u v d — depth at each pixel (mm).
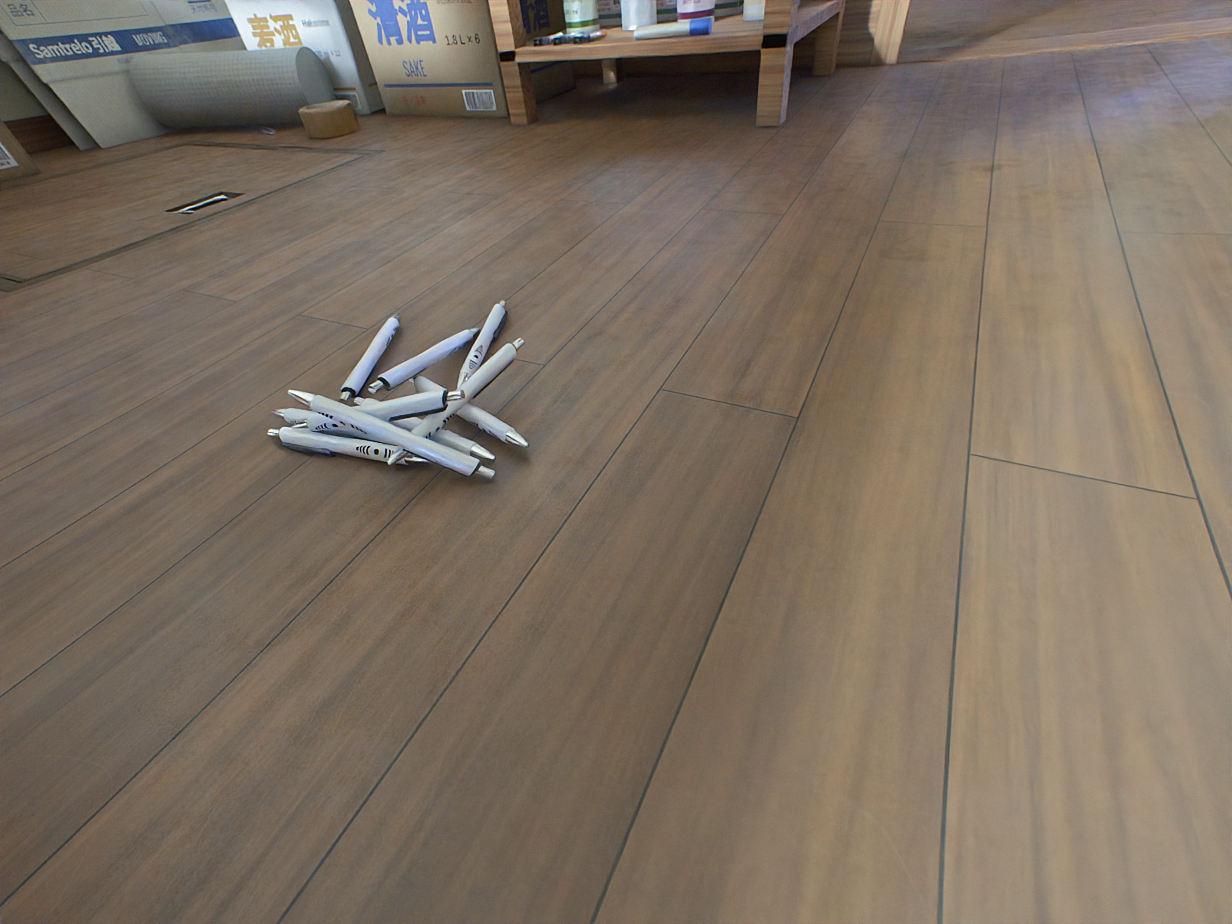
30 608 320
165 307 621
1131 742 216
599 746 232
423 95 1282
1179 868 189
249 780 237
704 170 797
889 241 563
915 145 781
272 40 1388
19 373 533
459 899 199
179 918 205
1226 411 340
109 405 476
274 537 341
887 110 934
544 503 340
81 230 866
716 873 197
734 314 486
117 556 343
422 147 1083
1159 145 669
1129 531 284
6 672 290
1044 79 955
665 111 1104
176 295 644
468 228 716
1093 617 253
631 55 966
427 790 227
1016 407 361
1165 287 446
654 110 1121
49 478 408
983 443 340
